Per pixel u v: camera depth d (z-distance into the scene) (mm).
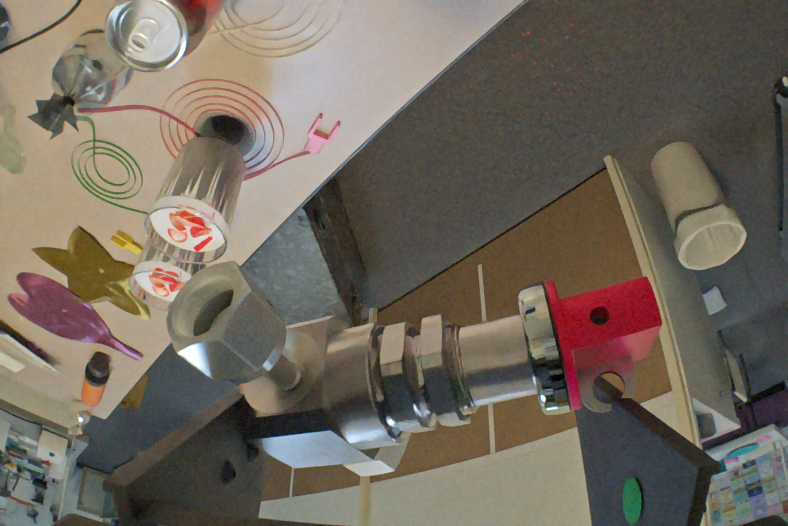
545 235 1713
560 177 1672
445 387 101
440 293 2049
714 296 2213
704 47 1202
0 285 653
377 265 2096
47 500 6118
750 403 2547
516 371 101
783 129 1226
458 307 1924
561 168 1639
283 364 108
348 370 106
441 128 1526
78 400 1085
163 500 68
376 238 1957
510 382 102
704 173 1395
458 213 1834
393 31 350
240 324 88
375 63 373
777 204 1702
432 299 2074
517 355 101
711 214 1282
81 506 5984
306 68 376
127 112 402
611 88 1365
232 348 87
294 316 1761
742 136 1449
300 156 452
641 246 1334
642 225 1413
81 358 858
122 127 416
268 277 1573
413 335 113
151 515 60
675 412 1071
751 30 1120
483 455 1506
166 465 71
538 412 1419
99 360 805
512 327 104
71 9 307
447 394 102
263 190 487
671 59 1255
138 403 3066
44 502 6060
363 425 105
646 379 1183
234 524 61
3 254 583
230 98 396
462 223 1878
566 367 93
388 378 104
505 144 1568
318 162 457
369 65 374
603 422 107
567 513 1175
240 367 92
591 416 116
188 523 60
